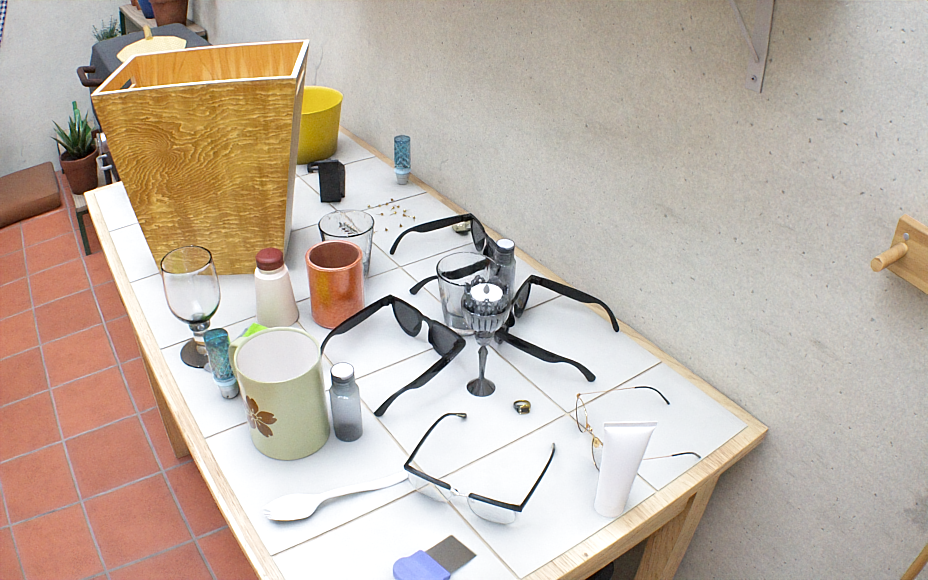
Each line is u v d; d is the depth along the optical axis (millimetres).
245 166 1001
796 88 696
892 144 615
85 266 2485
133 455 1735
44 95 2974
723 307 885
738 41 739
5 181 2912
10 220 2721
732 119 784
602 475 721
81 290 2353
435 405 889
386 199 1343
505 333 939
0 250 2564
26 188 2838
